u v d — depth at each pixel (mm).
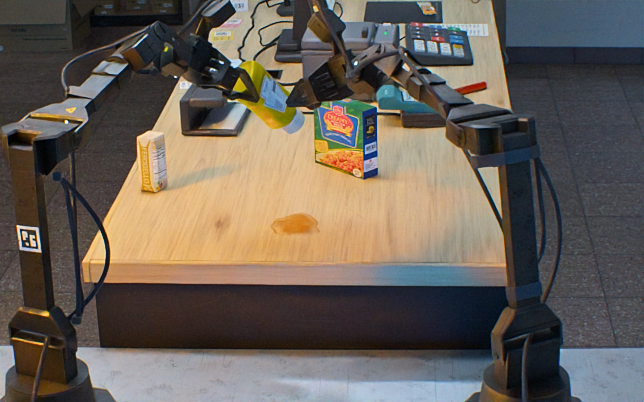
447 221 2386
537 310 1946
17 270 4618
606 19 6314
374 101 2999
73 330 2030
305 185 2574
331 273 2258
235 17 3702
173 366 2249
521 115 1941
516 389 1955
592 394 2086
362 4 3763
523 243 1931
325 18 2244
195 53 2255
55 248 4769
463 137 1944
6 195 5247
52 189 5278
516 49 6417
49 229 4924
